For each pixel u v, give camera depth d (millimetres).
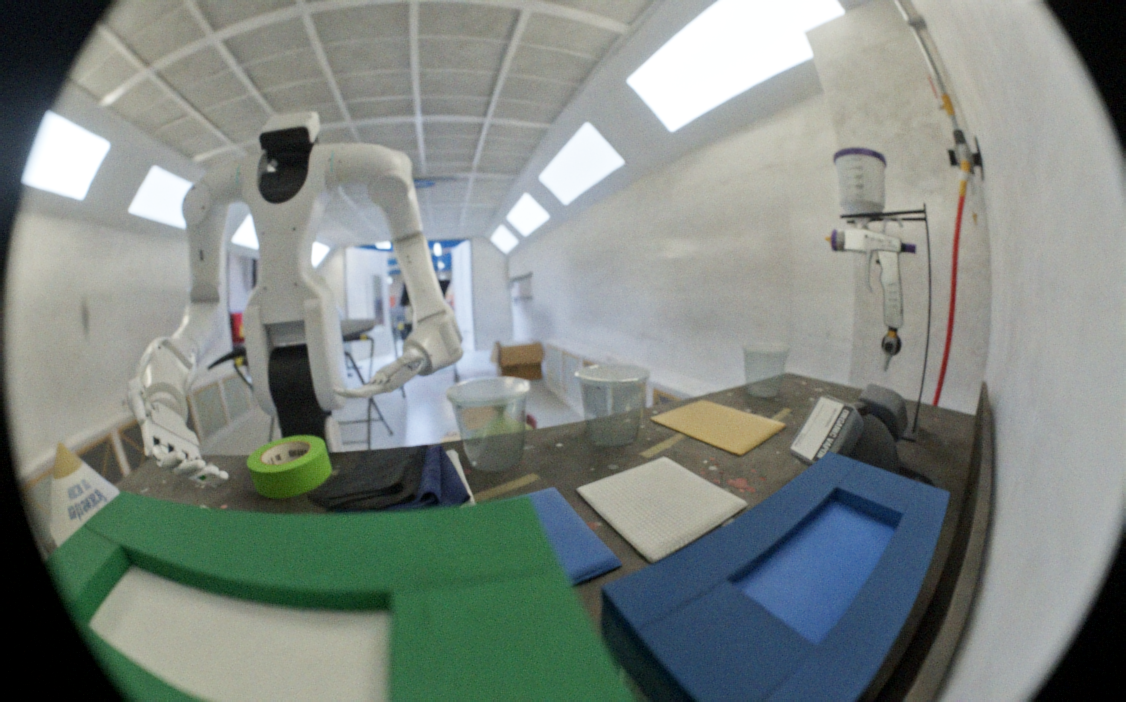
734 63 1020
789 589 116
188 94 527
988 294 385
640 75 1409
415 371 521
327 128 1610
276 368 475
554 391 3761
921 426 346
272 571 59
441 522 107
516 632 62
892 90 488
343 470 350
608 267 2811
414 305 702
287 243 450
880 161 334
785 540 150
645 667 95
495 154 2735
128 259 760
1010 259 150
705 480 333
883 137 588
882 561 98
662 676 84
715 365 1740
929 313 302
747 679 67
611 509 298
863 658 53
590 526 278
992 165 157
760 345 1437
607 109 1803
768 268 1346
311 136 410
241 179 359
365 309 6380
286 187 424
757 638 86
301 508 251
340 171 475
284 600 55
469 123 2088
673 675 78
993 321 333
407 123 1901
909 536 104
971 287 436
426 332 570
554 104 1941
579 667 51
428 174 2962
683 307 1958
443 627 60
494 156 2779
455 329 669
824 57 654
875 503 147
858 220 402
